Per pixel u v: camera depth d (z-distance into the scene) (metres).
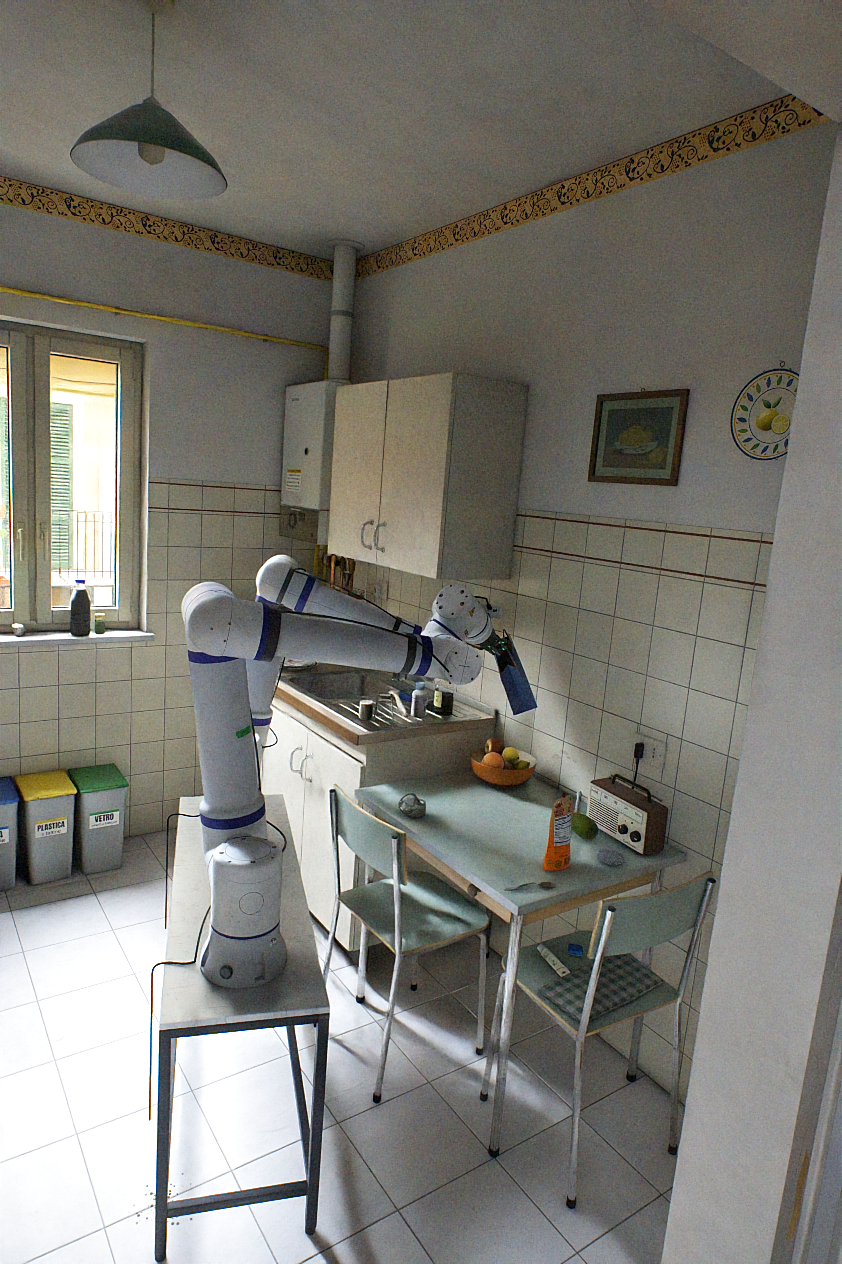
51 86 2.205
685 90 1.963
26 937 2.861
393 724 2.760
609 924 1.815
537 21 1.725
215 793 1.874
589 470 2.503
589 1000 1.876
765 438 2.016
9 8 1.835
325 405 3.346
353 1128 2.130
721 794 2.161
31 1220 1.803
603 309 2.452
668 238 2.244
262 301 3.578
